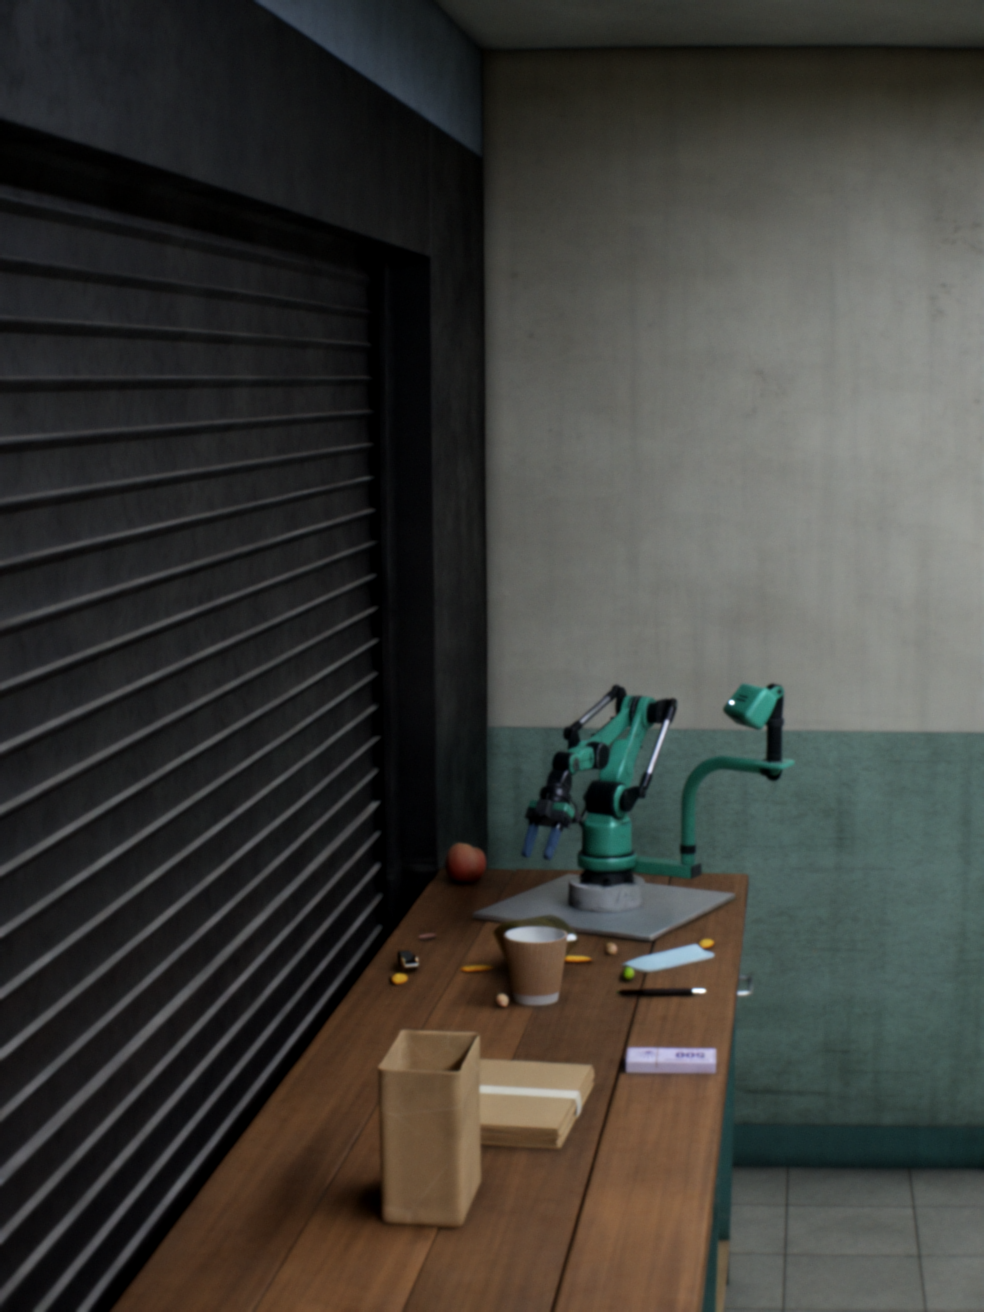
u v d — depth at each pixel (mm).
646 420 4978
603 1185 2628
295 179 3107
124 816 2706
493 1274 2353
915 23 4453
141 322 2740
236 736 3255
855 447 4919
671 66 4864
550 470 5023
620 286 4946
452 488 4573
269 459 3399
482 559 5021
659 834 5094
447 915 4026
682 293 4929
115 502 2655
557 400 5000
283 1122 2869
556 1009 3406
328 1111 2916
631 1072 3077
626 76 4881
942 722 4970
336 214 3392
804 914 5070
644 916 3959
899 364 4880
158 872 2824
